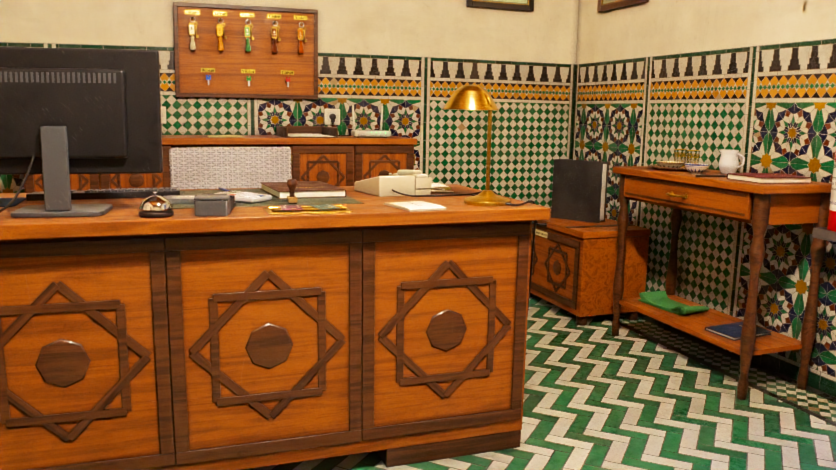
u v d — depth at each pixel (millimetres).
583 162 3712
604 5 3880
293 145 3346
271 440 1924
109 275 1716
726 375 2838
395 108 3896
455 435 2112
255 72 3606
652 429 2335
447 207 2002
